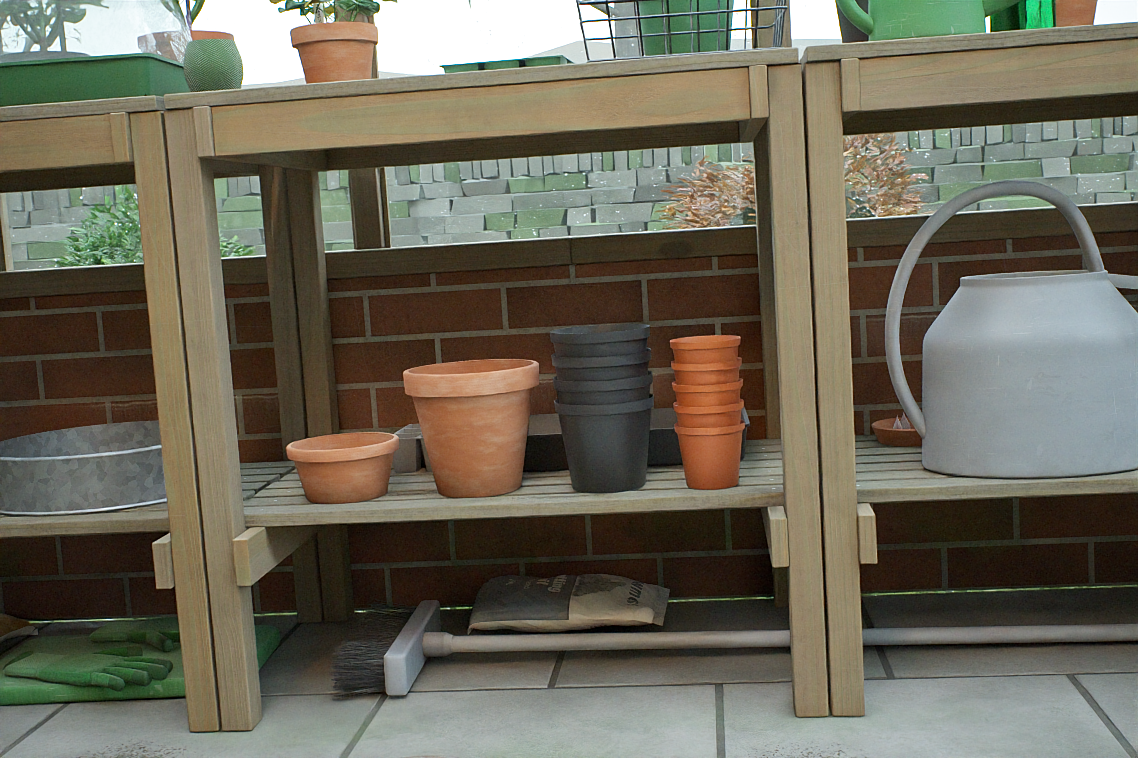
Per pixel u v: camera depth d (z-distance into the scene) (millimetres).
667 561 2204
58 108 1657
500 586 2095
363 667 1841
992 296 1687
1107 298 1675
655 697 1768
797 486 1626
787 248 1594
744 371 2155
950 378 1702
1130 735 1548
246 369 2235
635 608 2001
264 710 1811
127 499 1841
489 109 1607
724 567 2196
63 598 2315
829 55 1559
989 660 1830
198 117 1634
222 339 1697
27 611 2324
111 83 1679
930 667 1817
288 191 2125
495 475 1767
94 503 1826
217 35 1988
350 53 1984
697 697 1759
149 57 1679
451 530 2234
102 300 2245
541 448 1917
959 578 2161
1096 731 1565
